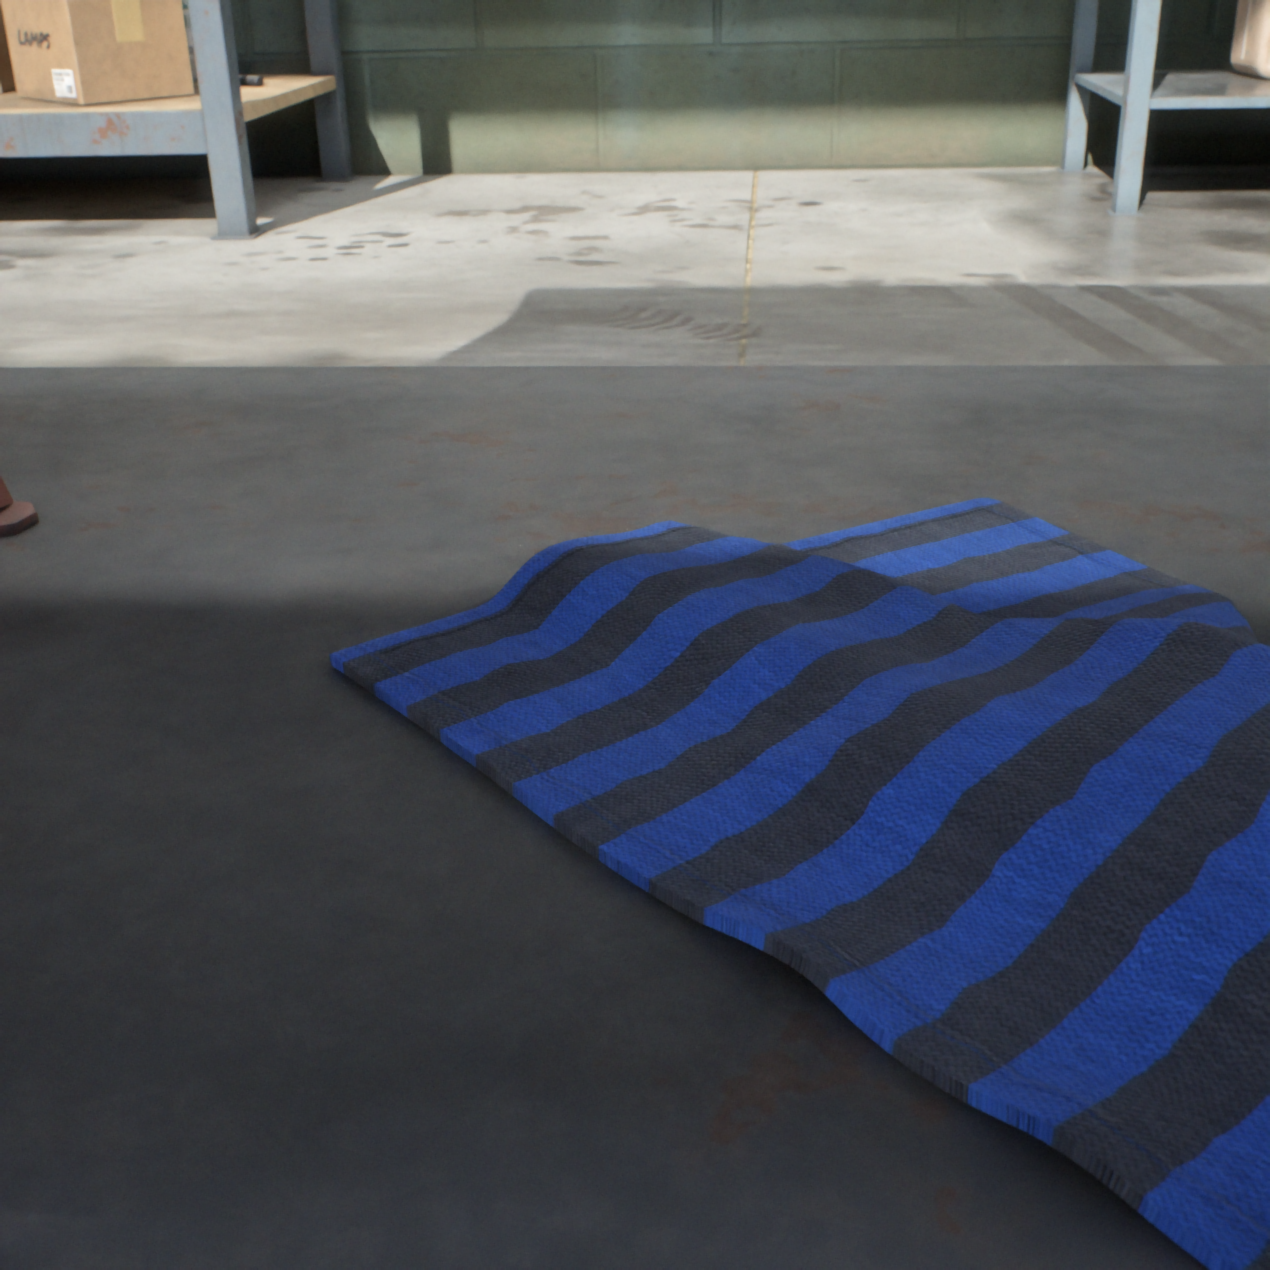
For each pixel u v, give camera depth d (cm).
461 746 42.0
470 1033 31.7
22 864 38.0
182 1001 32.9
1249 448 65.3
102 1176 28.3
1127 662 40.1
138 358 170.5
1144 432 67.7
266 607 52.3
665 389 75.9
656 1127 29.1
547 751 41.7
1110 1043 30.0
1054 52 278.3
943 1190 27.4
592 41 284.5
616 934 34.7
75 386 79.3
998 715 38.7
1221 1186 26.7
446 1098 29.9
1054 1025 30.6
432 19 285.3
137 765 42.4
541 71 287.5
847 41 280.8
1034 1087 29.0
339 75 286.4
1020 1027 30.7
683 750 41.2
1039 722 38.1
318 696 46.0
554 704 44.2
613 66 286.1
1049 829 34.8
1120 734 36.9
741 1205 27.2
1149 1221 26.3
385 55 289.1
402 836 38.7
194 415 73.9
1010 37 277.9
